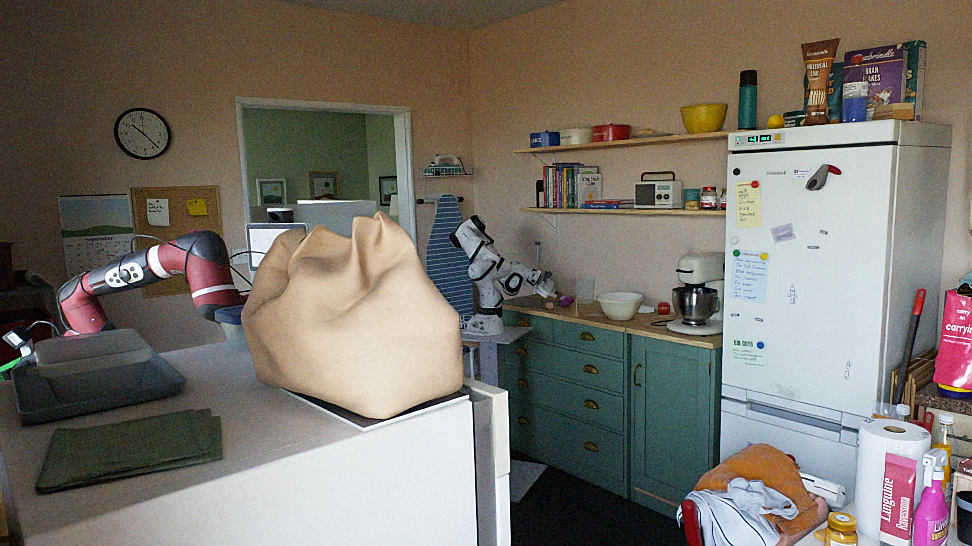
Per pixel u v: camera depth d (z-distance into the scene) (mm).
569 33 3738
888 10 2506
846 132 2078
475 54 4389
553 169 3685
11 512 669
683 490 2989
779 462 1740
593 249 3797
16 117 2862
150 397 804
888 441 1475
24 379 912
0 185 2848
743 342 2440
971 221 2126
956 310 2006
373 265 776
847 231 2111
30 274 2714
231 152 3476
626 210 3310
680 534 2918
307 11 3673
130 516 538
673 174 3193
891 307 2116
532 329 3490
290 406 773
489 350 3380
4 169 2852
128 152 3125
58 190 2988
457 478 768
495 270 3316
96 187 3085
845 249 2123
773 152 2267
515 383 3799
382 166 8327
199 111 3351
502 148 4296
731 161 2389
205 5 3321
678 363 2925
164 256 1632
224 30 3393
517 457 3787
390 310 718
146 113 3171
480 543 809
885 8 2513
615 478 3297
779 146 2248
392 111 4085
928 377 2158
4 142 2843
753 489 1612
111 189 3127
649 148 3416
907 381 2110
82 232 3060
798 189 2215
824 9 2680
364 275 754
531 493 3345
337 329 700
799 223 2227
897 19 2486
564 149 3609
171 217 3302
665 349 2961
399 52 4085
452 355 749
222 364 969
